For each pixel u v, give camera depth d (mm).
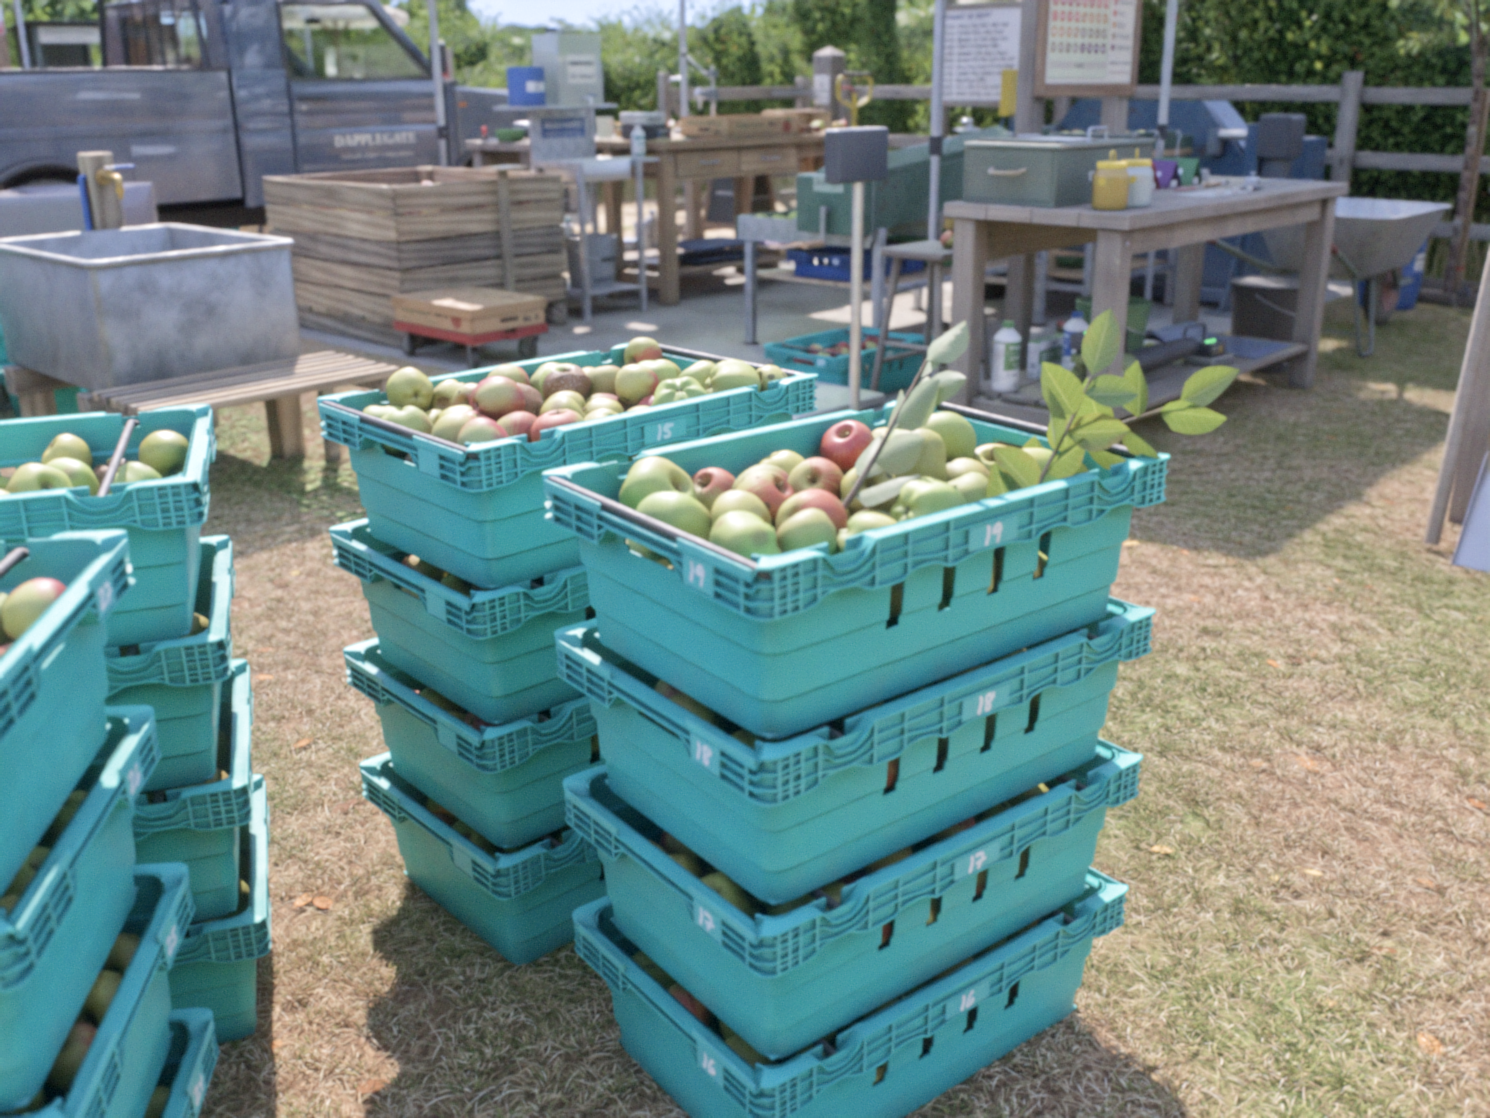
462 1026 1741
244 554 3559
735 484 1500
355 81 8380
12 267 4210
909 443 1392
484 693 1722
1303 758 2411
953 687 1377
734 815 1350
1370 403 5047
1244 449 4423
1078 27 4636
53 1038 1137
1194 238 4331
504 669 1709
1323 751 2438
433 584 1714
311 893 2037
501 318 5756
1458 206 7260
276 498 4000
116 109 7366
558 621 1743
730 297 7663
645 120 7268
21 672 1034
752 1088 1375
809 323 6814
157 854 1595
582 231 6801
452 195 6217
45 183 7203
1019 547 1413
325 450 4384
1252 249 6983
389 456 1753
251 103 7919
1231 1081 1632
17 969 1002
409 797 1953
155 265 3895
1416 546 3519
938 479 1468
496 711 1733
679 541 1261
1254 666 2780
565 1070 1680
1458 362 5732
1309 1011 1748
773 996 1371
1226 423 4750
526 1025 1762
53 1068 1197
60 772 1175
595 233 7234
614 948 1607
